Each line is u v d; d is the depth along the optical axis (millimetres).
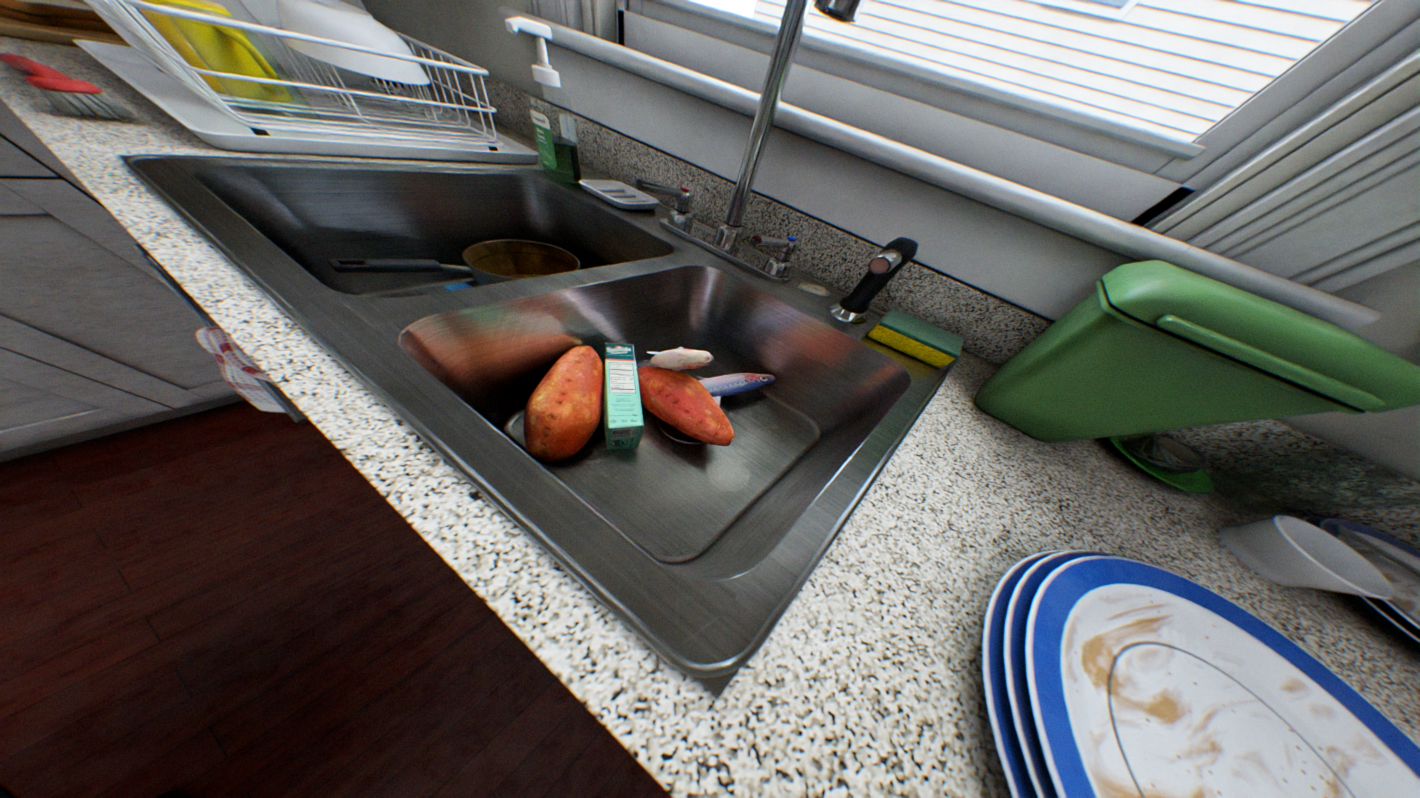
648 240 496
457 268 493
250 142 371
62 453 790
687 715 140
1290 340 192
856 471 255
